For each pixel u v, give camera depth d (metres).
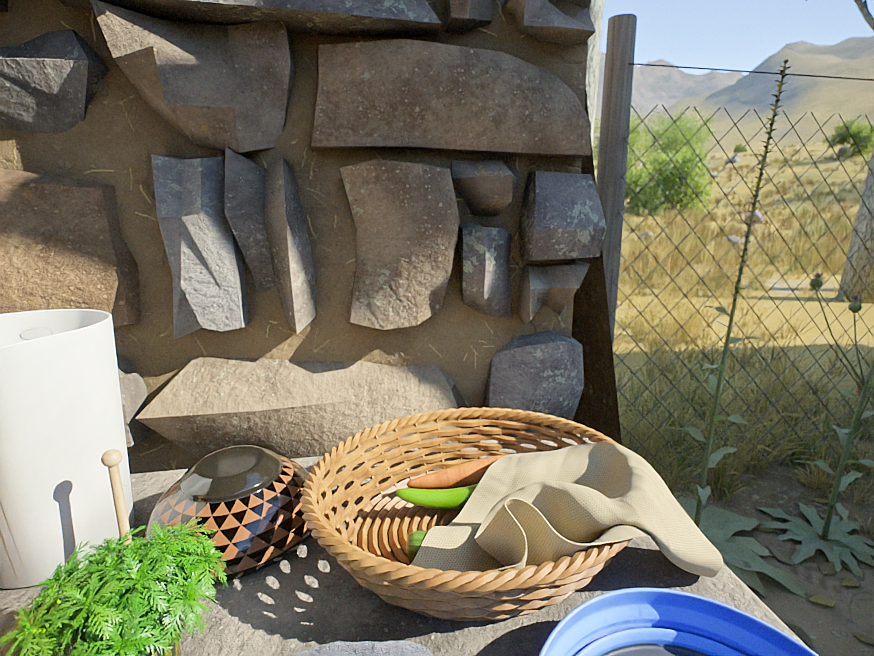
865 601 1.033
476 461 0.465
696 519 1.188
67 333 0.335
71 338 0.338
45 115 0.472
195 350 0.560
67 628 0.237
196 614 0.269
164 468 0.585
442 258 0.551
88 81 0.466
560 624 0.282
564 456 0.449
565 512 0.353
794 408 1.877
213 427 0.534
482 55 0.515
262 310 0.565
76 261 0.490
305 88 0.519
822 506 1.364
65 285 0.483
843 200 19.756
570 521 0.348
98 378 0.362
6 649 0.303
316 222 0.554
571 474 0.434
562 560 0.296
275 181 0.512
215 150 0.516
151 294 0.537
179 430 0.530
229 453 0.421
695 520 1.190
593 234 0.565
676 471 1.399
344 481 0.429
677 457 1.477
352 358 0.600
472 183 0.553
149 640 0.244
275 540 0.376
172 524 0.366
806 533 1.237
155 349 0.551
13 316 0.395
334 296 0.578
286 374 0.571
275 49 0.479
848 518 1.311
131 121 0.494
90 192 0.490
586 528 0.339
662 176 19.502
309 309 0.561
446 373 0.630
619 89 1.166
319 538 0.325
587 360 1.184
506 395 0.620
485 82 0.510
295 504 0.400
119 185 0.506
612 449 0.437
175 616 0.284
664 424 1.669
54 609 0.259
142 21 0.449
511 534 0.312
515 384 0.618
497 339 0.633
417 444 0.498
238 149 0.492
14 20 0.457
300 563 0.377
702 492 1.109
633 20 1.133
